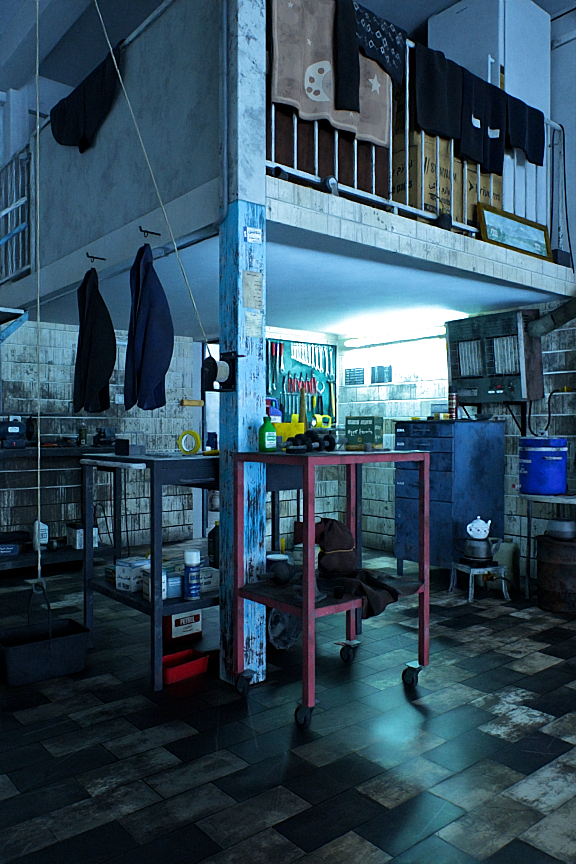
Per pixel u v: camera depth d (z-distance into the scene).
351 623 2.961
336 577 2.674
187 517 6.266
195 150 2.934
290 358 5.729
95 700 2.559
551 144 4.445
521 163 4.262
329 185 2.996
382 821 1.770
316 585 2.404
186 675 2.778
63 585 4.441
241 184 2.659
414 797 1.885
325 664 2.950
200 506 6.356
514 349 4.551
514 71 4.202
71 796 1.890
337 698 2.578
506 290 4.155
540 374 4.522
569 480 4.429
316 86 2.982
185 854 1.633
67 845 1.668
